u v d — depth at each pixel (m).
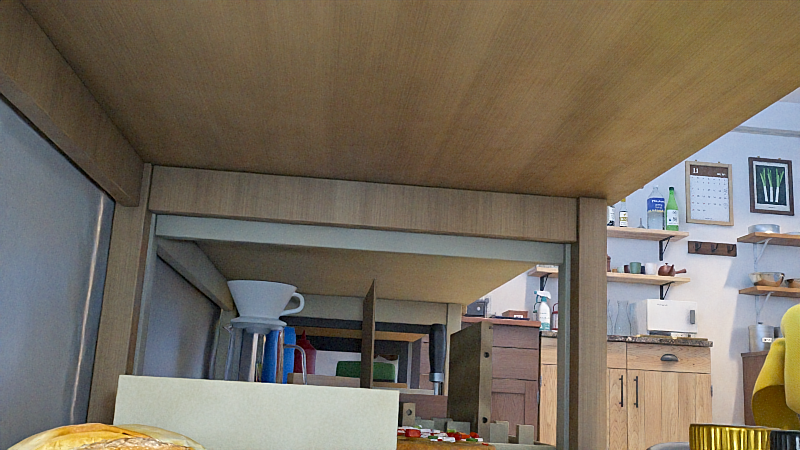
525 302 4.848
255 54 0.627
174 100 0.739
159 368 1.400
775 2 0.505
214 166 0.954
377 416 0.513
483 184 0.968
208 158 0.922
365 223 0.972
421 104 0.715
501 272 1.495
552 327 4.833
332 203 0.973
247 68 0.655
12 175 0.702
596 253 0.985
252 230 1.011
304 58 0.629
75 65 0.669
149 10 0.562
